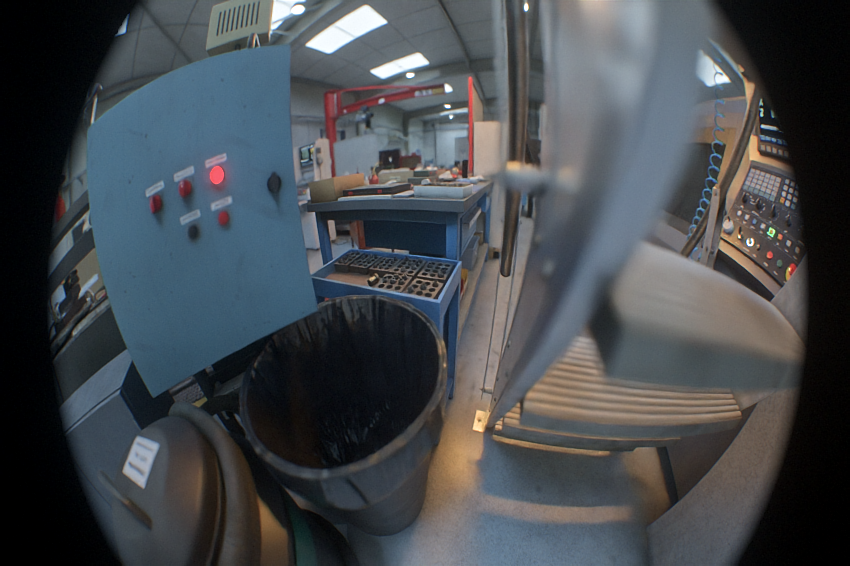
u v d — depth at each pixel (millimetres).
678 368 71
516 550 545
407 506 519
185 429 199
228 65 199
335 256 3039
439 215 883
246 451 321
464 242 1075
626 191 55
